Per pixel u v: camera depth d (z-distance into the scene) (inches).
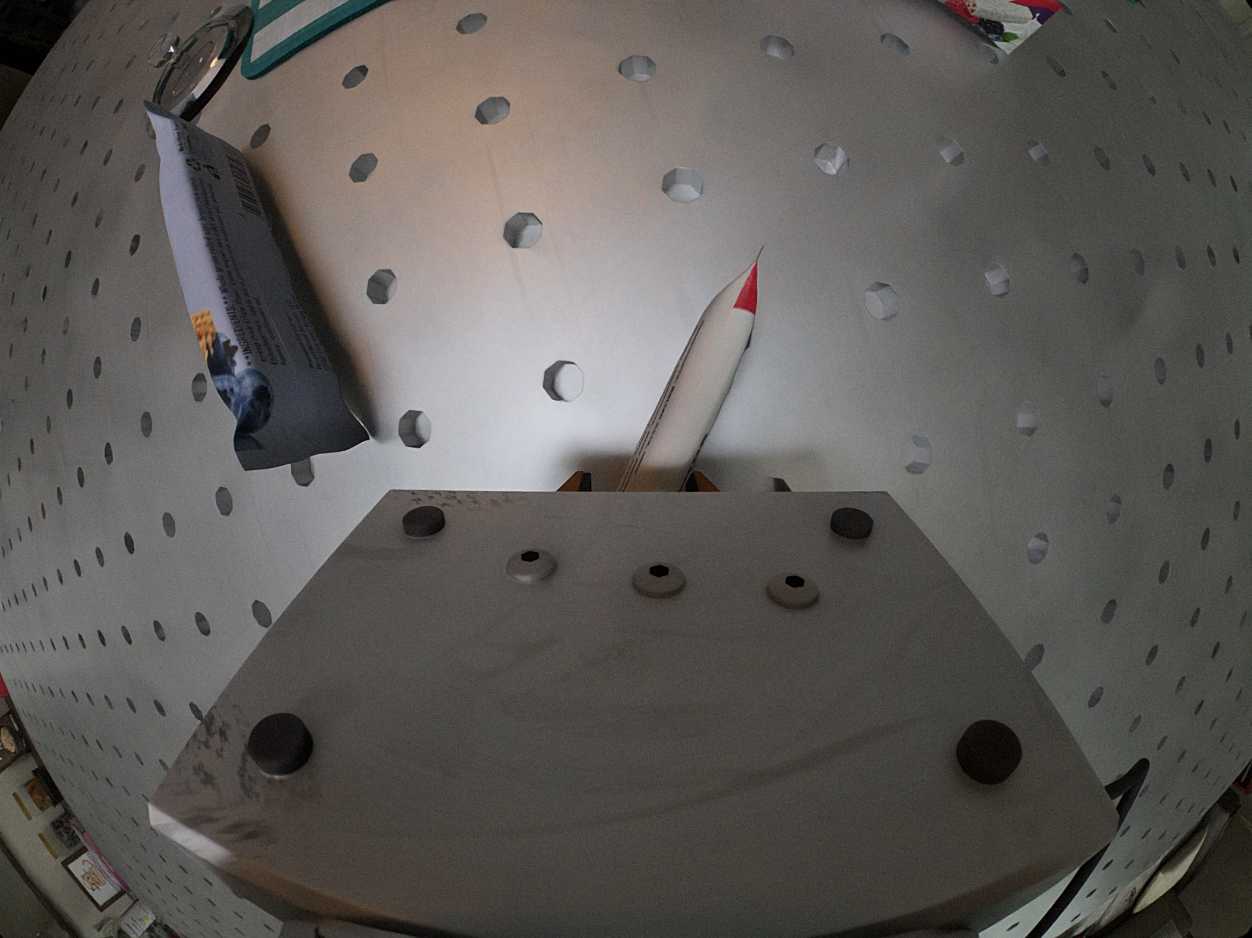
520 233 5.99
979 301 5.21
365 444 6.00
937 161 4.99
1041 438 5.36
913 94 4.85
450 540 2.45
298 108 5.42
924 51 4.69
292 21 5.02
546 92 5.25
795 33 4.87
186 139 3.70
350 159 5.51
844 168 5.29
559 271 5.57
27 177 5.93
